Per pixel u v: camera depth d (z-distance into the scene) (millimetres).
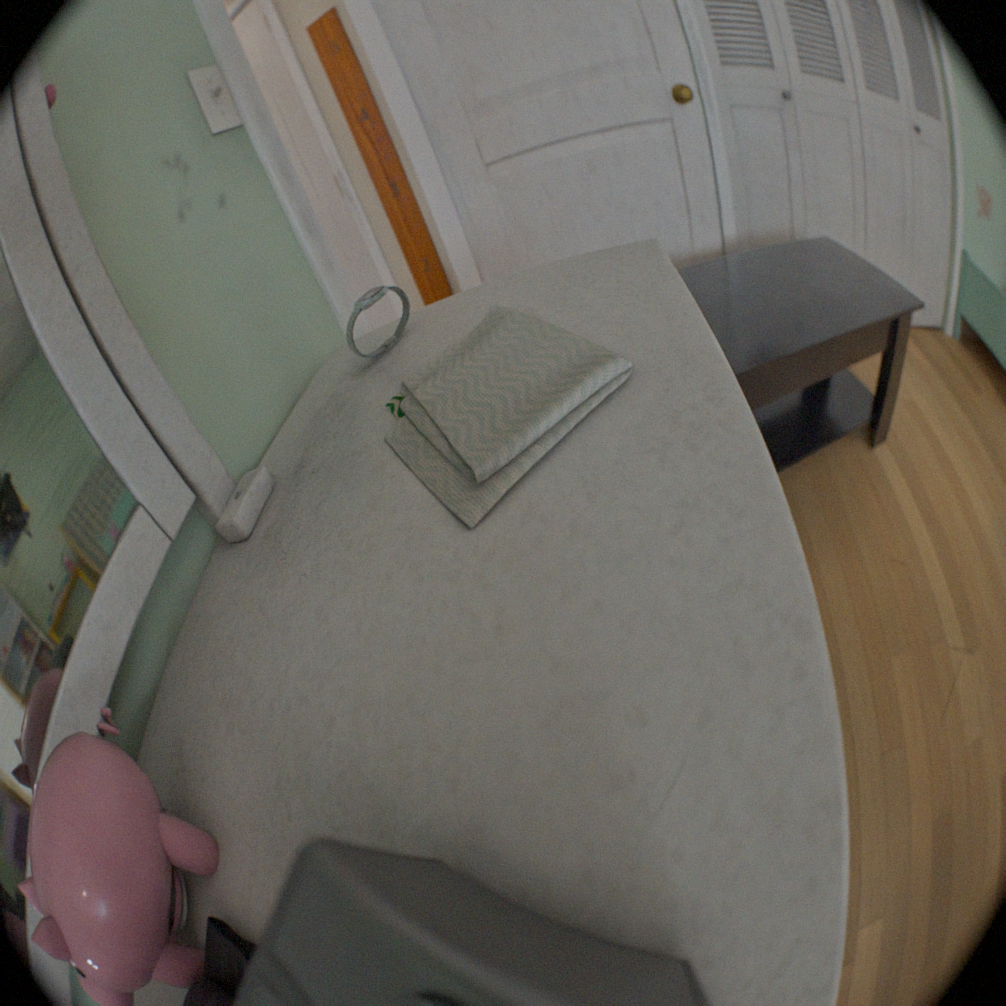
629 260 338
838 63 480
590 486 191
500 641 161
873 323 570
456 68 843
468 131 989
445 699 154
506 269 1311
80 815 64
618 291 304
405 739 148
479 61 818
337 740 158
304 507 285
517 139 989
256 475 312
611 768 115
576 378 226
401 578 203
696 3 594
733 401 187
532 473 212
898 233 801
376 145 1117
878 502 793
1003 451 492
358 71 908
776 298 738
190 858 114
